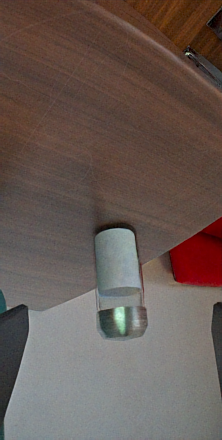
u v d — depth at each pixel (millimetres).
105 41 85
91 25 81
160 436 313
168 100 105
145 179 144
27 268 246
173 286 654
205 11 772
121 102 106
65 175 140
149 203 162
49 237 194
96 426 303
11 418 260
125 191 152
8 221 176
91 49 88
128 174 140
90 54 89
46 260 229
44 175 140
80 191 151
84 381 371
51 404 311
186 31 848
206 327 607
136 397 381
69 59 91
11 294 331
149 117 112
